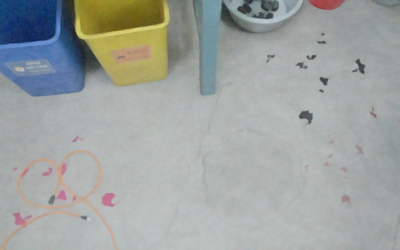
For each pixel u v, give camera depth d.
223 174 1.126
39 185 1.111
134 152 1.155
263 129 1.189
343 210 1.081
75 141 1.169
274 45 1.325
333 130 1.187
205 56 1.020
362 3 1.406
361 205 1.088
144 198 1.095
